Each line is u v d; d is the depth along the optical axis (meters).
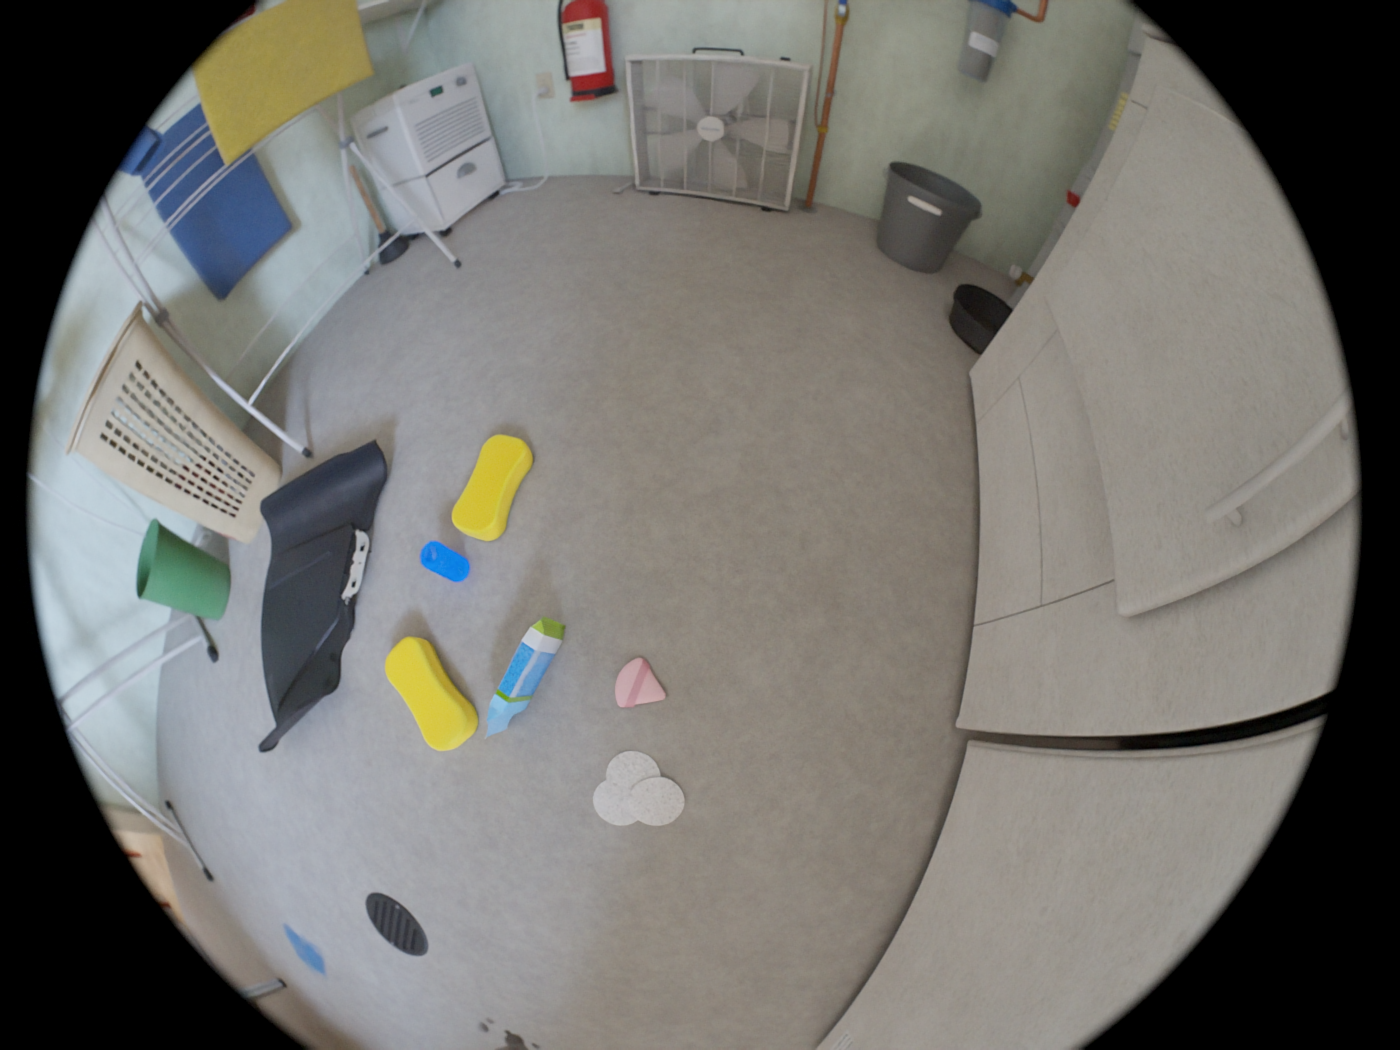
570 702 0.506
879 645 0.538
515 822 0.425
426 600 0.559
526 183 1.221
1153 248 0.167
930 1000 0.153
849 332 0.803
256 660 0.475
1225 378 0.106
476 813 0.425
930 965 0.208
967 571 0.582
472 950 0.303
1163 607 0.181
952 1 0.269
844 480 0.650
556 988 0.286
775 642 0.544
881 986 0.238
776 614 0.561
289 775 0.388
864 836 0.418
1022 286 0.803
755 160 1.027
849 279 0.894
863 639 0.543
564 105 0.930
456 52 0.653
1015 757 0.330
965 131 0.651
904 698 0.503
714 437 0.682
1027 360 0.504
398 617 0.544
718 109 0.774
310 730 0.439
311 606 0.531
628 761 0.471
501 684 0.440
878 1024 0.170
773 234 0.979
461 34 0.576
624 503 0.631
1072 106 0.354
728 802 0.450
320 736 0.438
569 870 0.398
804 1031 0.235
